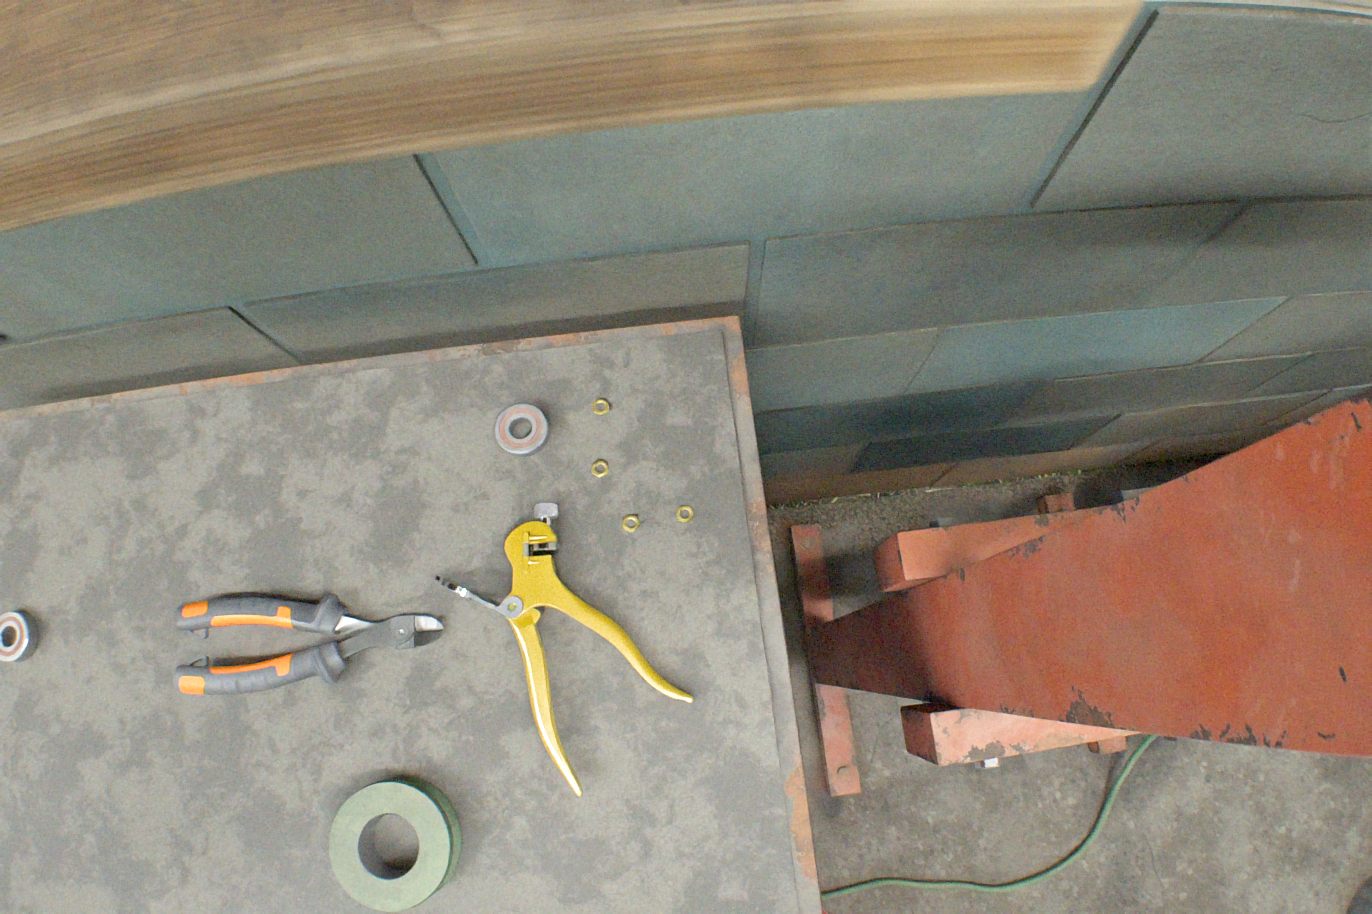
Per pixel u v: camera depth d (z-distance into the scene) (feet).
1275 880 4.201
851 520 4.905
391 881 1.487
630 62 0.352
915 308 2.274
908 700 4.584
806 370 2.667
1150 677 0.989
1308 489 0.677
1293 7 1.189
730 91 0.378
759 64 0.362
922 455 4.082
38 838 1.571
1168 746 4.463
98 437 1.859
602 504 1.788
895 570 2.025
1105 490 4.932
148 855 1.568
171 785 1.614
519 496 1.797
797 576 4.698
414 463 1.824
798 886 1.559
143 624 1.720
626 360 1.891
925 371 2.819
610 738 1.640
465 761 1.629
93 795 1.605
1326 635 0.665
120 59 0.331
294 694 1.673
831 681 3.921
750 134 1.434
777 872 1.556
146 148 0.353
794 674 4.640
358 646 1.662
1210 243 2.031
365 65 0.331
